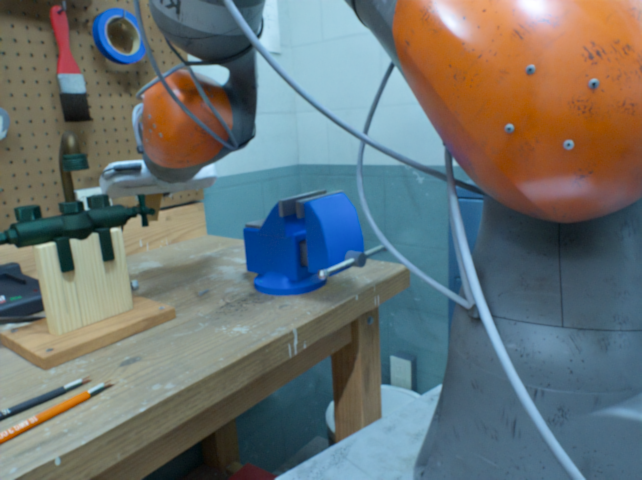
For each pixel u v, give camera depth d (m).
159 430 0.551
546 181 0.299
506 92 0.290
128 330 0.713
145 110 0.678
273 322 0.738
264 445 1.676
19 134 0.994
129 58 1.080
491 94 0.297
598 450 0.359
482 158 0.322
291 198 0.816
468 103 0.310
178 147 0.676
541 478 0.371
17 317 0.737
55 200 1.038
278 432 1.727
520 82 0.285
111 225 0.741
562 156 0.285
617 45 0.268
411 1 0.341
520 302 0.389
